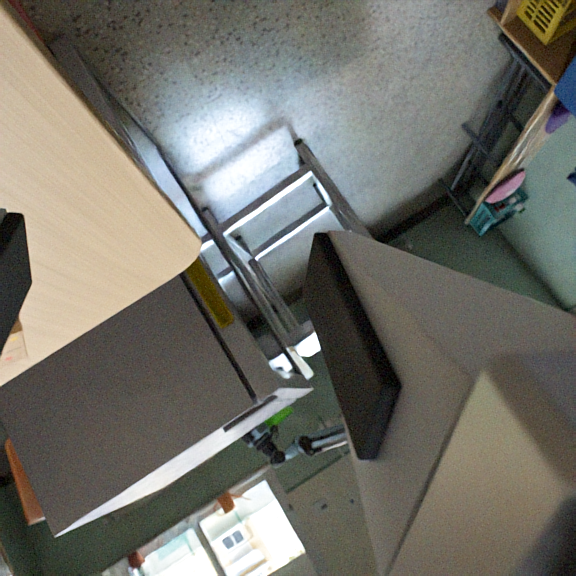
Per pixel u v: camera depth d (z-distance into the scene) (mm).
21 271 62
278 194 2001
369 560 3543
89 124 325
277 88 1667
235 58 1441
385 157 2700
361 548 3565
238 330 887
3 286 55
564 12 1735
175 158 1681
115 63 1227
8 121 289
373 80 1962
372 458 51
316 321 67
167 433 871
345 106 2011
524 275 3885
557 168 2924
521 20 1957
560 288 3653
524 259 3886
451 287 54
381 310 51
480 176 3584
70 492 877
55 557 3751
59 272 455
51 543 3777
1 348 55
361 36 1681
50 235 401
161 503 3766
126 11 1125
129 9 1124
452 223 4032
